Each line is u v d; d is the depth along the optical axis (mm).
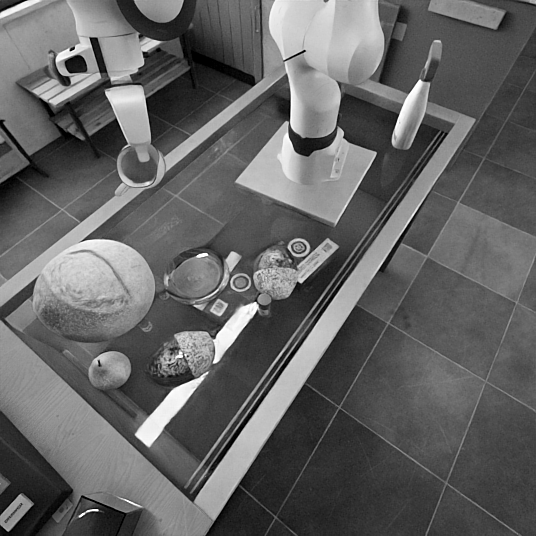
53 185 2218
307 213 863
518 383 1576
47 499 533
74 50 514
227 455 600
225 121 1070
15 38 1966
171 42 2827
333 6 570
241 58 2624
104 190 2194
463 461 1416
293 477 1387
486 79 1768
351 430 1476
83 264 678
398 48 1909
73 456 599
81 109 2331
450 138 1027
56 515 553
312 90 720
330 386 1570
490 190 2188
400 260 1919
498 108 2619
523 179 2237
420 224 2049
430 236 2004
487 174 2261
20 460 544
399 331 1706
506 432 1471
